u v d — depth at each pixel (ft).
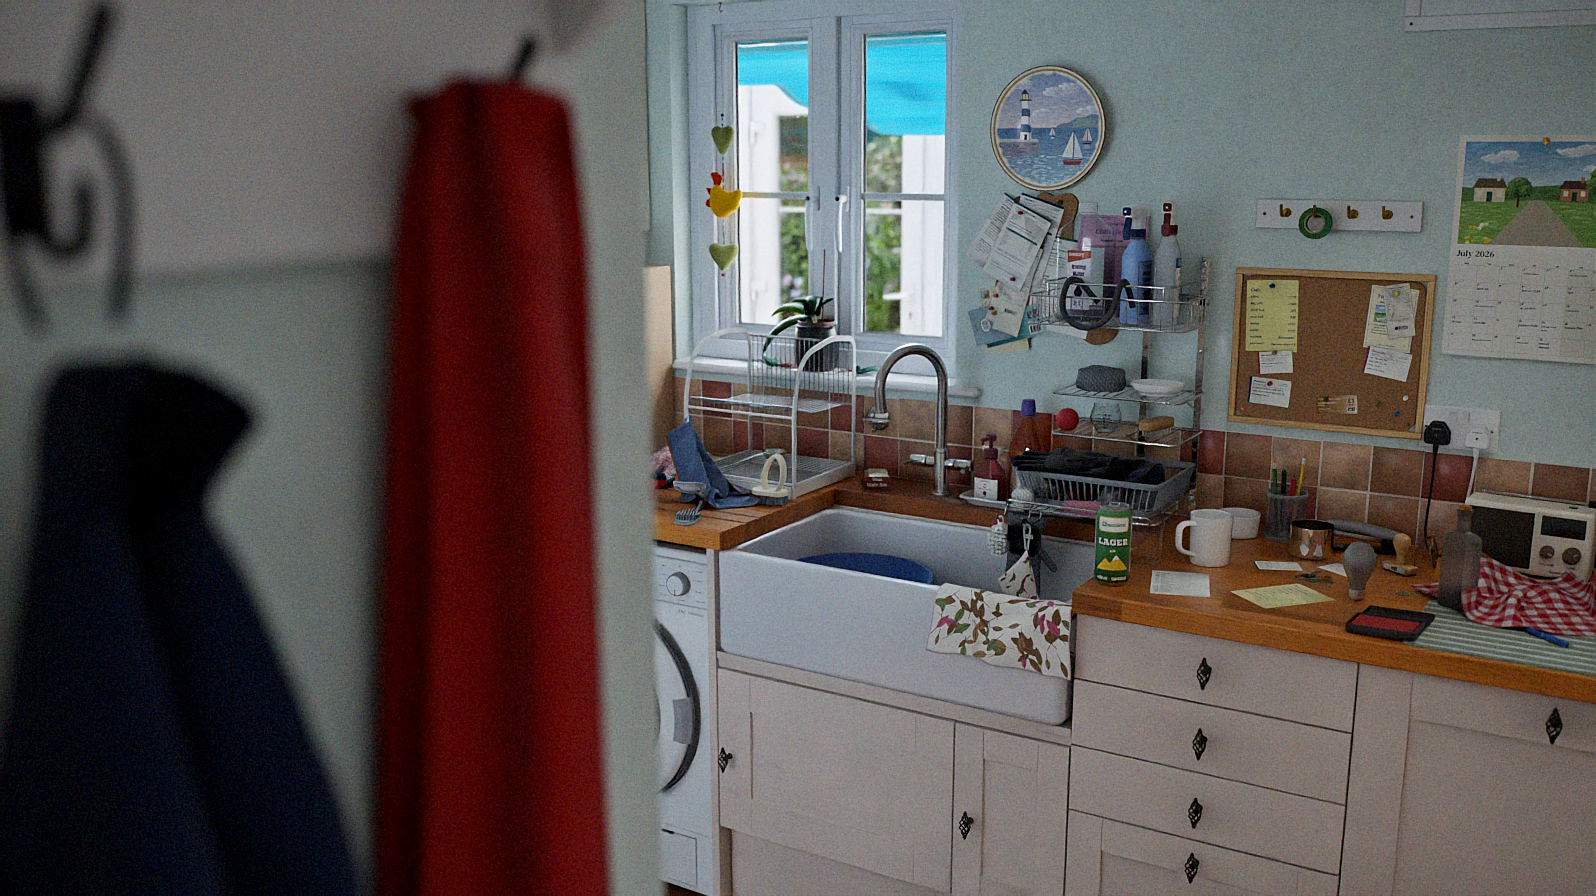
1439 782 7.633
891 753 9.552
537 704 2.310
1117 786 8.656
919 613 9.136
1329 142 9.255
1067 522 10.102
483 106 2.187
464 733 2.372
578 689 2.346
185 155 1.978
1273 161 9.469
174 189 1.969
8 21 1.750
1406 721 7.646
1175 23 9.652
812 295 11.524
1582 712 7.158
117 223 1.819
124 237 1.810
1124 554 8.523
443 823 2.376
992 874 9.291
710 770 10.627
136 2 1.890
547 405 2.249
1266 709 8.059
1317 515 9.716
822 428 11.785
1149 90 9.832
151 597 1.801
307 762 1.895
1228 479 10.002
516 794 2.378
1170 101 9.767
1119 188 10.075
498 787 2.402
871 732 9.579
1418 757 7.671
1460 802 7.592
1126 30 9.842
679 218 12.315
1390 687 7.660
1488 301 8.896
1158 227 9.974
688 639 10.510
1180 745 8.384
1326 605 8.203
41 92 1.789
